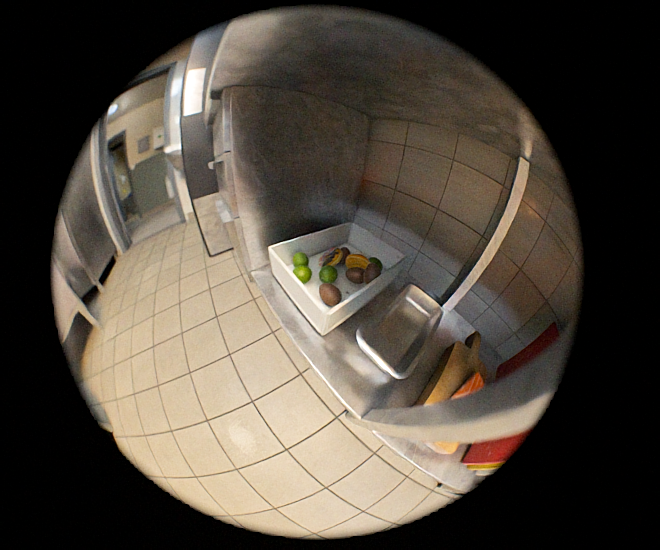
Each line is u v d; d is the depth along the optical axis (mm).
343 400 274
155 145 1120
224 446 224
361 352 367
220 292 714
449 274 492
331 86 212
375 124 454
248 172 352
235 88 162
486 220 299
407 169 469
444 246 477
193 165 518
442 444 116
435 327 351
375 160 557
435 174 390
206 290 712
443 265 505
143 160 1145
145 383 266
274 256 454
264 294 490
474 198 309
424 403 212
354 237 691
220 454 193
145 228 1342
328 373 324
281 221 526
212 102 182
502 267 286
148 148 1057
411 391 276
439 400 207
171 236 1134
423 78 80
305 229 619
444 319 443
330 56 86
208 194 673
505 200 209
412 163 439
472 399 58
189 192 593
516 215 189
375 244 610
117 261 774
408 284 478
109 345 258
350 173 574
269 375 461
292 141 362
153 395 250
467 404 59
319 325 374
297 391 430
